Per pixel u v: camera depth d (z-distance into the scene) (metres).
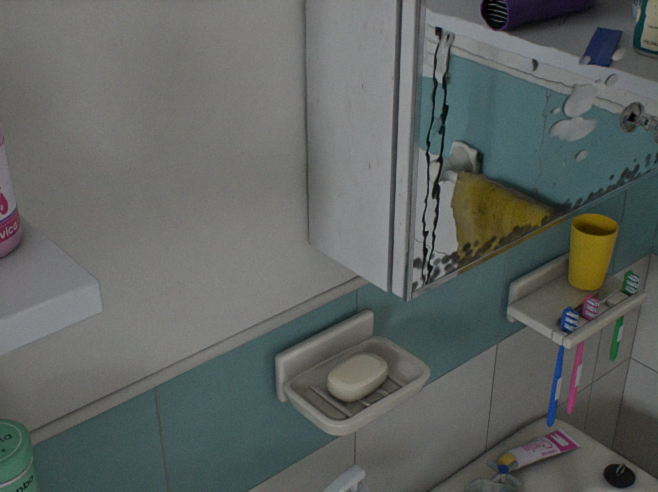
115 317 0.819
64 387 0.813
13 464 0.675
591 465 1.316
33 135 0.700
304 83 0.853
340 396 0.949
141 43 0.729
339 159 0.847
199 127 0.797
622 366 1.549
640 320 1.511
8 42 0.660
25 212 0.721
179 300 0.859
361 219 0.852
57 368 0.800
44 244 0.567
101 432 0.861
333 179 0.864
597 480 1.292
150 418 0.895
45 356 0.787
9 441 0.689
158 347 0.865
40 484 0.839
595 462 1.321
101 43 0.706
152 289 0.833
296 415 1.038
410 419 1.193
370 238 0.851
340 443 1.114
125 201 0.777
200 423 0.943
